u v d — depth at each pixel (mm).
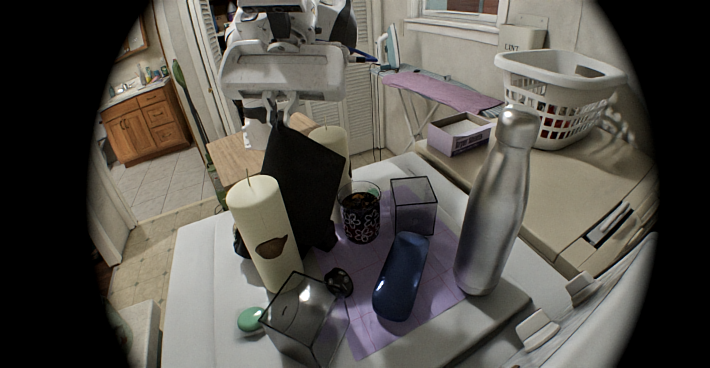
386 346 337
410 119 2196
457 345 331
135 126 2623
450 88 1369
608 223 469
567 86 571
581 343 184
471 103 1180
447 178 727
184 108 1777
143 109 2589
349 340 344
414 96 2044
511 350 339
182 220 2027
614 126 846
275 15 330
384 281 372
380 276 382
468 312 366
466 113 848
